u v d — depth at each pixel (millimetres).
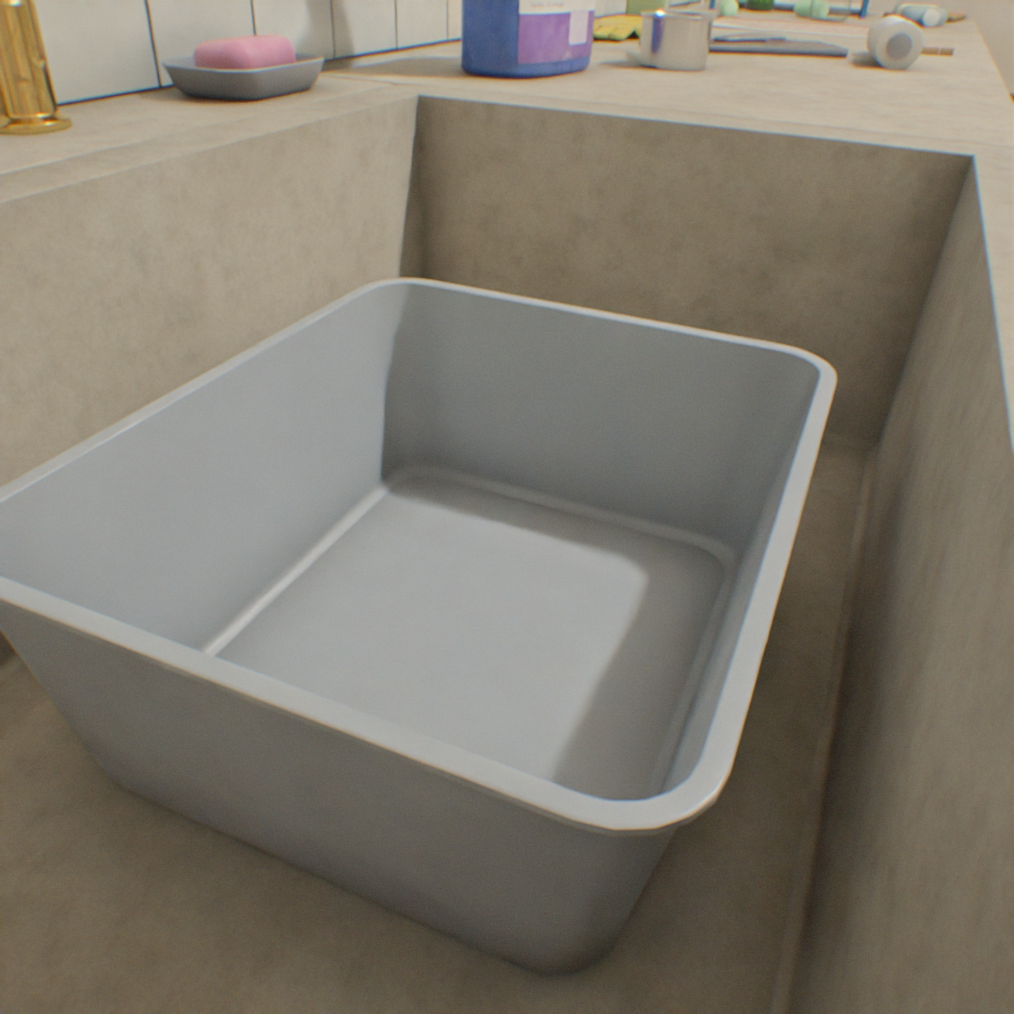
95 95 642
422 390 622
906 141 614
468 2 791
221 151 528
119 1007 321
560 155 698
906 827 229
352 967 337
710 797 242
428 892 324
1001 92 875
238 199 551
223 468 472
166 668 281
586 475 597
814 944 319
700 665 478
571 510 606
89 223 452
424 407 627
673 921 358
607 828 233
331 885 366
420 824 290
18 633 332
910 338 657
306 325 523
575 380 574
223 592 484
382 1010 324
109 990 326
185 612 459
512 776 245
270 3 787
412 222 761
